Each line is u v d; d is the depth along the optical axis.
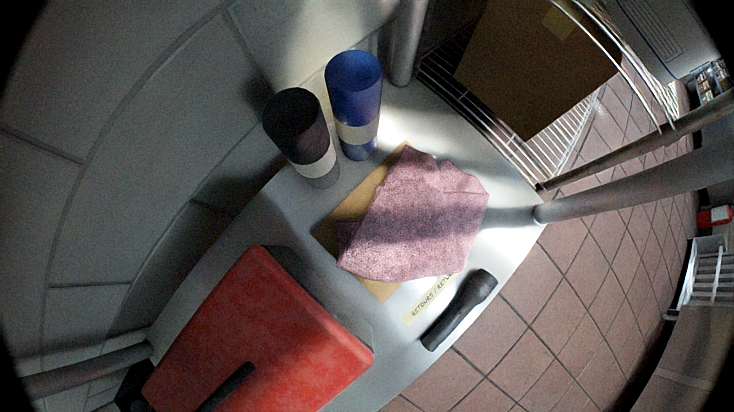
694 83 0.763
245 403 0.265
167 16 0.124
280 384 0.272
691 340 0.317
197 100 0.231
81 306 0.206
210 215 0.426
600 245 0.686
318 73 0.375
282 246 0.405
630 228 0.694
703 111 0.083
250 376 0.272
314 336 0.281
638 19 0.119
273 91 0.330
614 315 0.648
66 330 0.174
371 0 0.303
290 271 0.327
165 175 0.266
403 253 0.417
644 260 0.675
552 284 0.669
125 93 0.143
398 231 0.424
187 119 0.238
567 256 0.681
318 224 0.449
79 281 0.191
